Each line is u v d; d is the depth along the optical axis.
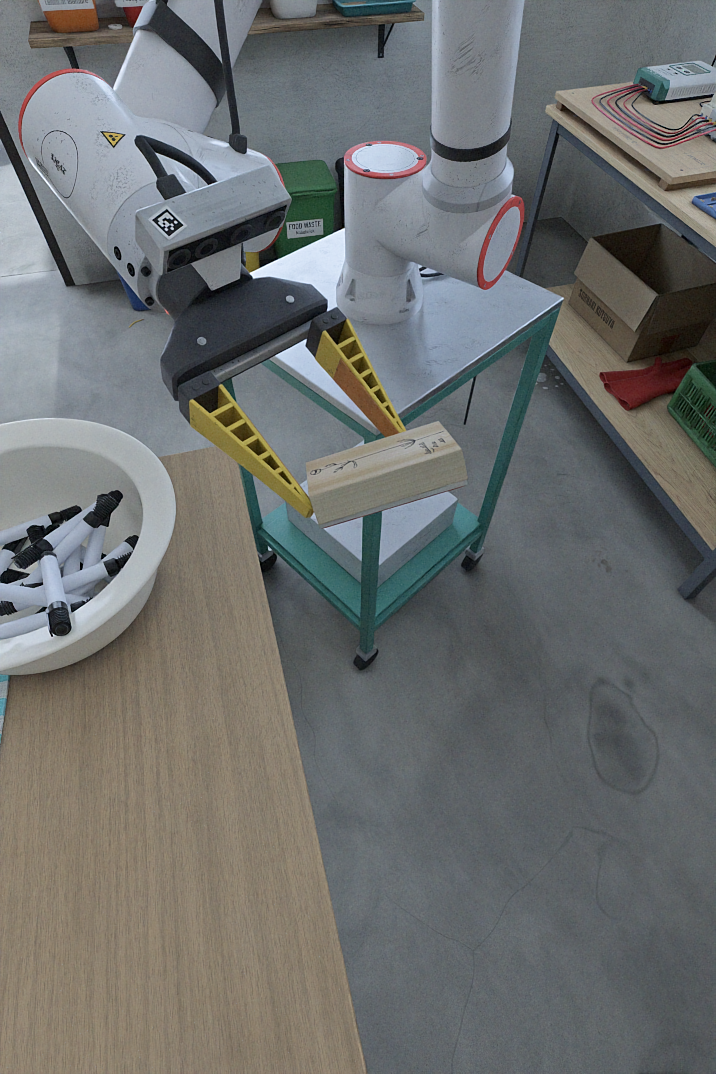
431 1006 1.083
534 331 0.971
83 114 0.370
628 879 1.204
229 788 0.513
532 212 1.902
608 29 2.330
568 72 2.409
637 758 1.347
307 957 0.442
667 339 1.879
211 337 0.360
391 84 2.265
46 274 2.582
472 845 1.239
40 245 2.730
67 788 0.513
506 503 1.804
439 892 1.188
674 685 1.453
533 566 1.664
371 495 0.336
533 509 1.790
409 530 1.340
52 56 1.944
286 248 2.364
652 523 1.758
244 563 0.656
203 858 0.481
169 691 0.566
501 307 0.956
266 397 2.100
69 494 0.670
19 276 2.570
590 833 1.254
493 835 1.250
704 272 1.856
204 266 0.348
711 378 1.692
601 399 1.797
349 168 0.784
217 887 0.469
